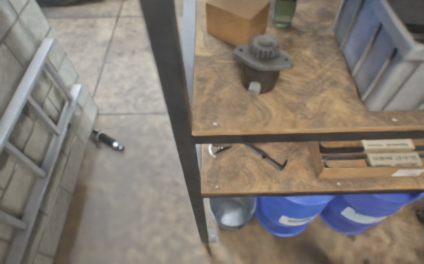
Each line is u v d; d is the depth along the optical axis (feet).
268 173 3.523
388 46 2.043
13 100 4.356
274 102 2.444
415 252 5.515
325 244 5.619
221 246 5.618
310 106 2.413
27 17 4.874
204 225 4.617
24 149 4.721
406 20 2.983
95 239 5.721
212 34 2.979
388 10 1.985
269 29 3.046
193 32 3.126
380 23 2.100
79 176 6.546
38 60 4.889
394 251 5.530
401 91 2.148
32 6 5.016
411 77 1.978
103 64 8.770
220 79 2.614
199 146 3.833
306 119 2.333
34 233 4.921
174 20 1.462
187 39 3.055
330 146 3.720
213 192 3.385
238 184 3.441
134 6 10.632
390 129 2.311
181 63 1.728
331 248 5.573
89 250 5.599
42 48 5.076
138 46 9.261
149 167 6.662
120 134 7.223
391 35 1.941
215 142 2.438
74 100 5.994
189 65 2.815
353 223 5.180
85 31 9.763
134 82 8.302
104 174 6.568
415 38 2.809
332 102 2.437
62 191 5.842
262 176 3.500
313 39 2.939
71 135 6.265
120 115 7.584
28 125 4.836
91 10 10.507
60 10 10.529
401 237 5.681
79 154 6.605
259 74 2.277
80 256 5.536
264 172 3.531
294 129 2.280
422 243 5.611
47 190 5.331
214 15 2.771
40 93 5.185
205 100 2.466
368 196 4.352
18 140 4.582
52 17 10.270
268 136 2.375
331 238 5.685
